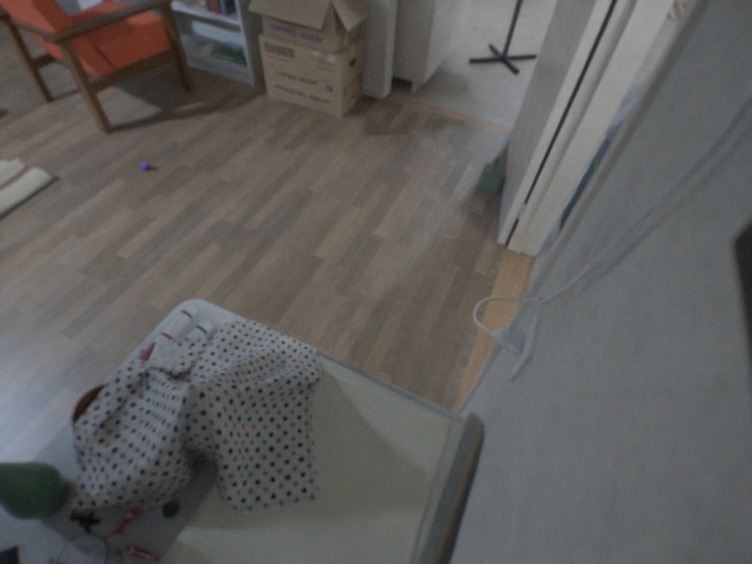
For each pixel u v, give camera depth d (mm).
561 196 1688
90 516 564
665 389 206
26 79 2731
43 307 1621
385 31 2514
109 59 2267
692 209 252
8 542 537
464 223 2092
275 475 587
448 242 1998
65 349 1515
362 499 576
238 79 2874
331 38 2293
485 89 3030
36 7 1867
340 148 2440
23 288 1671
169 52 2524
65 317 1600
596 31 1249
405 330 1662
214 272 1788
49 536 549
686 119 319
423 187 2256
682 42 391
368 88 2819
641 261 302
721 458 149
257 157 2331
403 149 2475
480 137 2614
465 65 3267
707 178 247
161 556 548
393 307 1731
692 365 191
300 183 2210
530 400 465
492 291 1820
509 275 1881
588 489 246
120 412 574
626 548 185
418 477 599
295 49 2437
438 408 704
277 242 1925
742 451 140
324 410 652
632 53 1248
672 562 152
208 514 552
